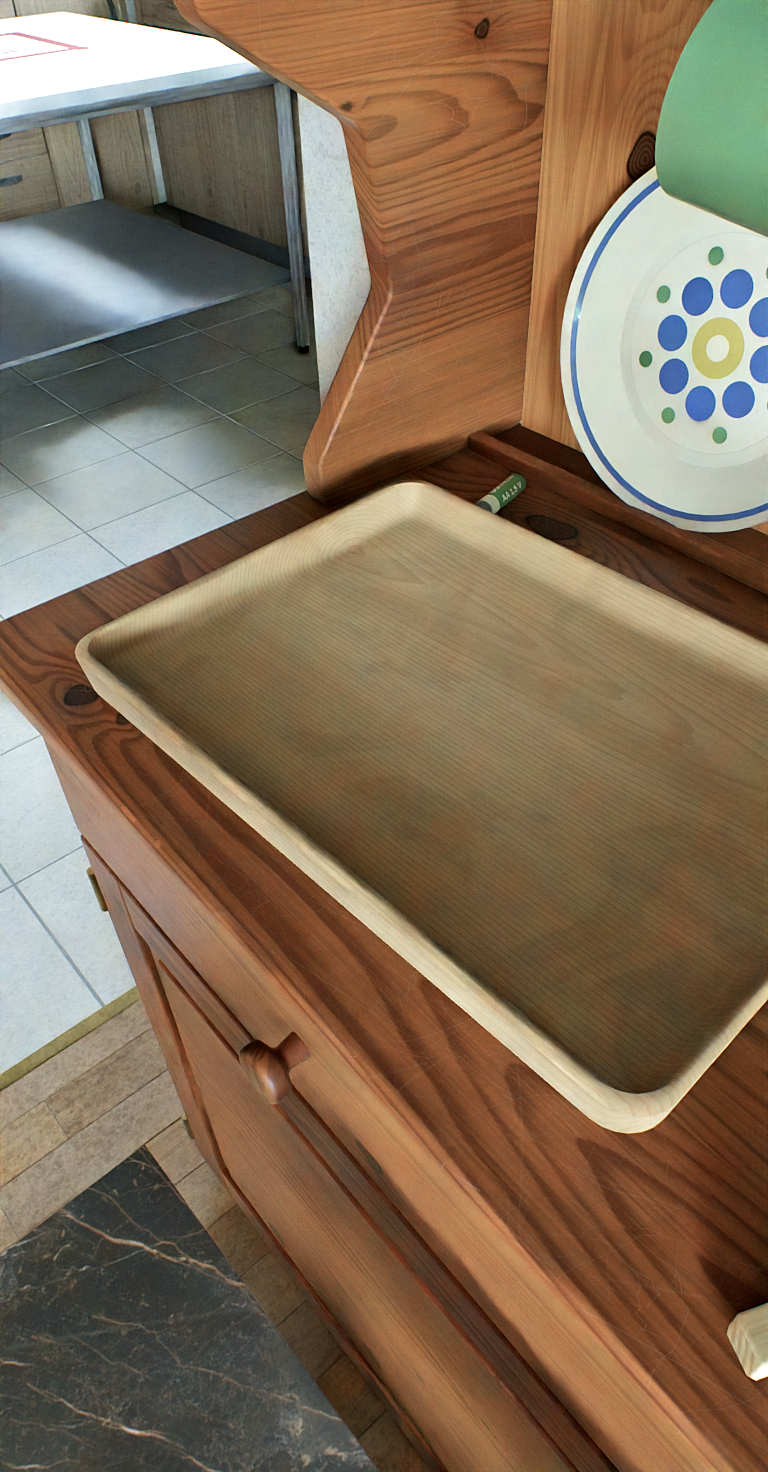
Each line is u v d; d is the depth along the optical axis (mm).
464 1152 365
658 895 440
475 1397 610
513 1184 356
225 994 603
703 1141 366
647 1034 389
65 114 2294
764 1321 306
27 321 2739
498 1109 377
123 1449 403
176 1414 412
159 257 3123
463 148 624
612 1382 386
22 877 1560
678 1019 394
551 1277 335
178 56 2568
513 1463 617
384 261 632
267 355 3090
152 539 2300
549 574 621
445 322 692
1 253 3195
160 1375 423
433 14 562
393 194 608
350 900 429
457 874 451
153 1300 444
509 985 407
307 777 500
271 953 433
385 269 636
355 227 891
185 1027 796
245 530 696
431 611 603
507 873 451
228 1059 714
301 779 499
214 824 490
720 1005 396
